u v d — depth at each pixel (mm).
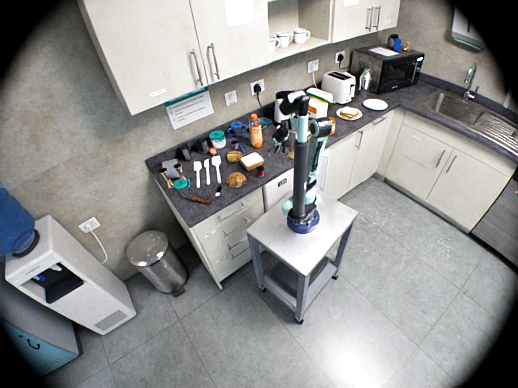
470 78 1770
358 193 2455
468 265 1795
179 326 1758
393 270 1868
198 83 1161
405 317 1618
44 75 989
